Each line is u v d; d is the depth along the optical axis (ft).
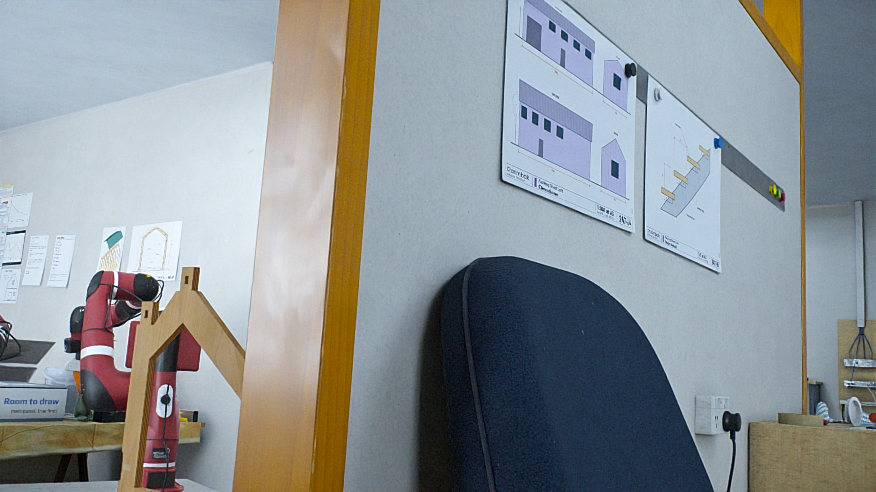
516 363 2.463
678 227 4.981
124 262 13.728
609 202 4.167
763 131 6.792
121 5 10.564
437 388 2.921
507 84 3.391
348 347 2.530
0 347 8.742
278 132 2.718
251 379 2.602
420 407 2.836
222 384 11.743
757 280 6.446
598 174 4.077
